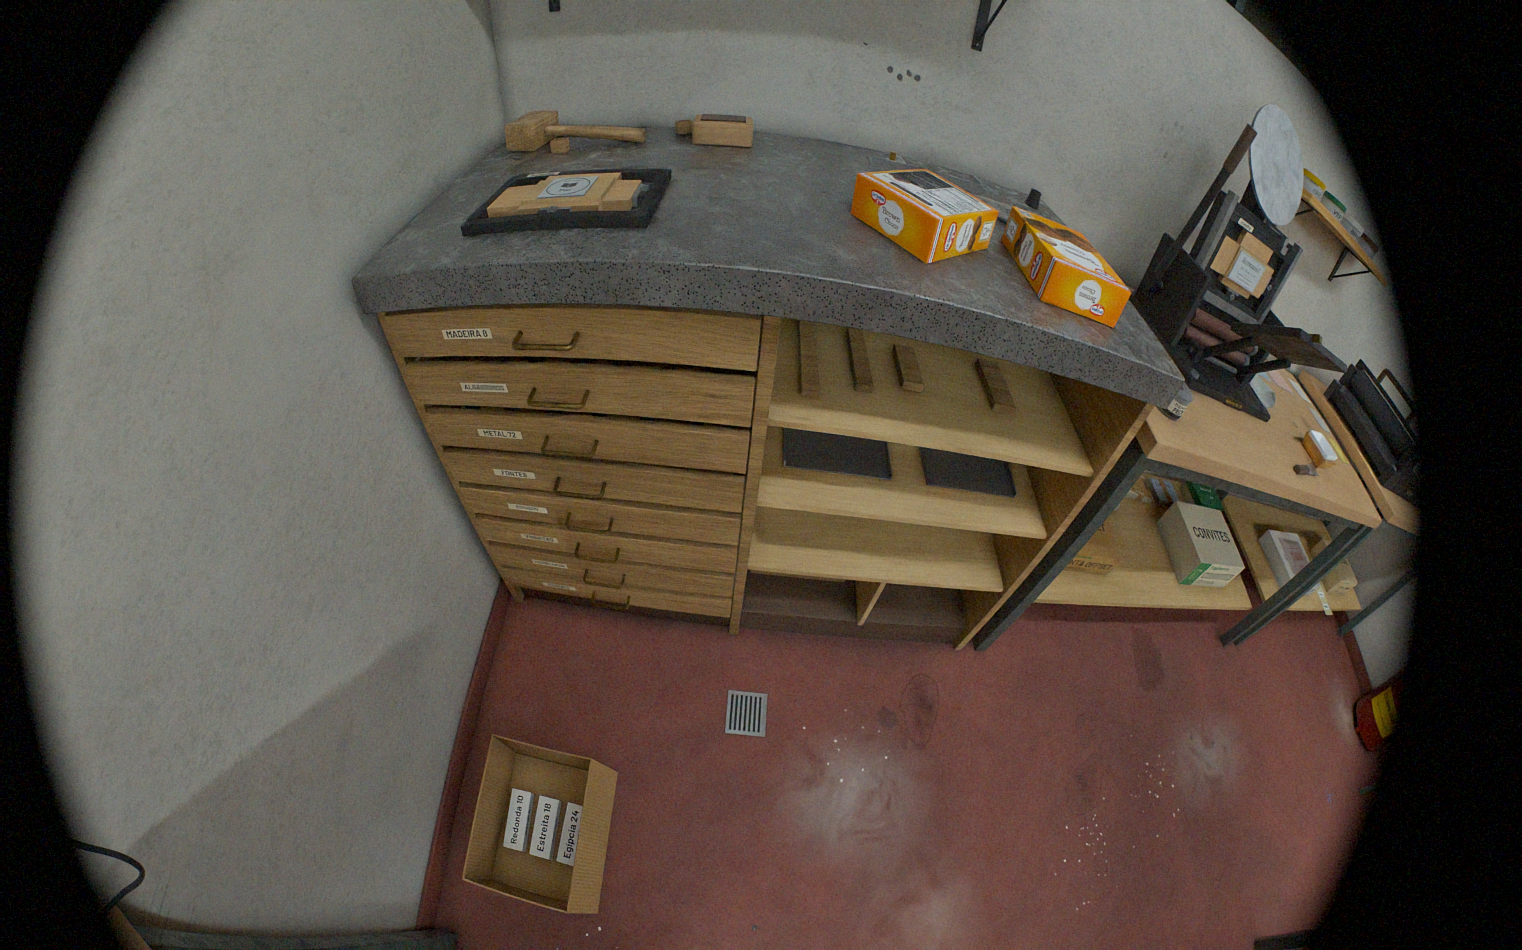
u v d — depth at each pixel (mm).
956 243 574
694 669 1213
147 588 278
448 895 848
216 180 293
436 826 877
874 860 948
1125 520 1266
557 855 913
